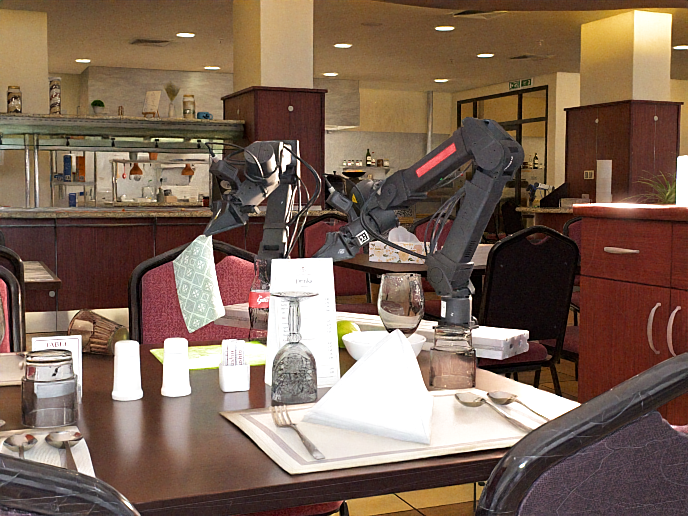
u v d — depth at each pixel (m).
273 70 7.283
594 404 0.681
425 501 3.114
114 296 6.817
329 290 1.487
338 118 14.037
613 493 0.706
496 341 1.709
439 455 1.081
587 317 2.676
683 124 14.001
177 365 1.393
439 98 15.849
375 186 1.954
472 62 12.141
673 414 2.355
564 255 3.356
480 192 1.737
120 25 9.496
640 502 0.721
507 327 3.347
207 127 7.286
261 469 1.034
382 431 1.154
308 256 4.760
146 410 1.307
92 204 13.018
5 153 8.732
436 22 9.254
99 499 0.553
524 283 3.319
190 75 13.138
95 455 1.085
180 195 13.844
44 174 8.879
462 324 1.799
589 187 9.164
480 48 10.939
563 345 3.752
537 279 3.338
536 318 3.390
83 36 10.192
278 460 1.057
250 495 0.969
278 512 1.807
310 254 4.763
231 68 12.841
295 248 7.337
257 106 7.175
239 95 7.584
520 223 11.460
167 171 14.135
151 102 7.241
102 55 11.638
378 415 1.163
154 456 1.082
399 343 1.175
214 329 2.235
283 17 7.286
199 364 1.640
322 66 12.594
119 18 9.106
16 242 6.530
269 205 2.157
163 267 2.227
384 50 11.127
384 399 1.166
